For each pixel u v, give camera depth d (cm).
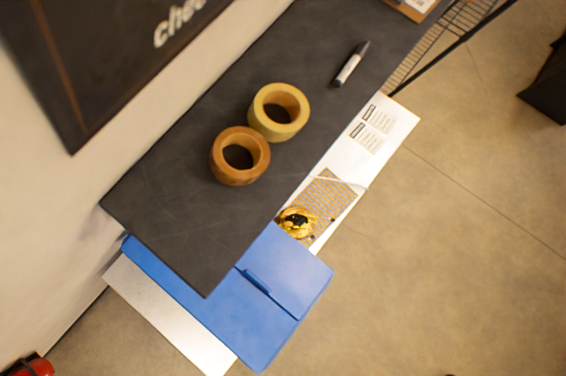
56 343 197.9
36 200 43.8
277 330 101.1
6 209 39.1
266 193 65.7
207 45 53.8
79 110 35.0
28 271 62.0
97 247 97.9
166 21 36.3
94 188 59.0
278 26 75.8
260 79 72.3
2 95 26.0
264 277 105.1
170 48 41.8
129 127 51.9
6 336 84.8
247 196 65.6
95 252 100.8
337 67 73.1
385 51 74.2
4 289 58.3
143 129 57.7
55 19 23.7
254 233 63.7
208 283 61.3
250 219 64.4
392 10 77.0
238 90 71.6
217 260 62.4
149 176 66.6
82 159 46.3
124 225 64.1
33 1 21.2
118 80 37.1
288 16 76.6
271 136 66.2
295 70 72.9
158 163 67.3
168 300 131.4
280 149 68.1
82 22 26.1
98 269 129.7
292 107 68.2
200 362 125.7
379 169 145.6
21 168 35.5
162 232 63.7
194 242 63.2
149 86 47.0
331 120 69.8
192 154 67.8
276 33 75.4
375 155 147.3
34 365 133.9
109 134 47.7
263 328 101.2
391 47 74.5
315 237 137.5
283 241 108.0
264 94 65.9
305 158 67.6
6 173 33.9
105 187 63.6
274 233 108.7
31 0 21.1
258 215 64.6
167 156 67.7
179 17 38.0
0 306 63.3
